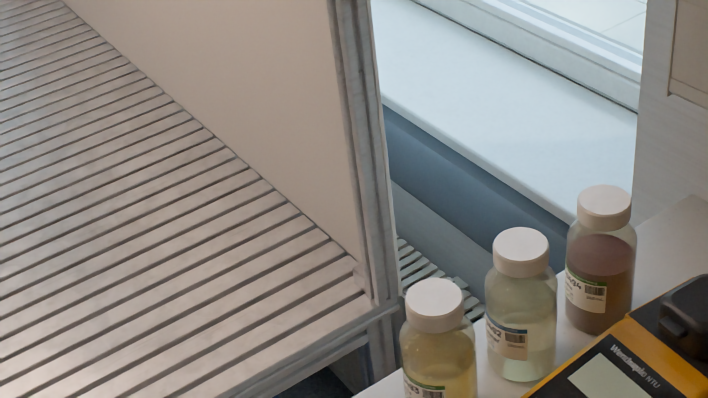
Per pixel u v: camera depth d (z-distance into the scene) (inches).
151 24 62.44
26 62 72.55
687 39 33.10
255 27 48.04
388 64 58.43
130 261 51.48
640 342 29.51
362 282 47.21
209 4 52.09
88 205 56.21
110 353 46.26
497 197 50.56
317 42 42.79
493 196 50.79
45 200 57.02
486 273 56.65
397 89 55.89
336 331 45.70
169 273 50.32
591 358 29.61
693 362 28.64
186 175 57.63
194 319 47.25
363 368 50.25
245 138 56.29
